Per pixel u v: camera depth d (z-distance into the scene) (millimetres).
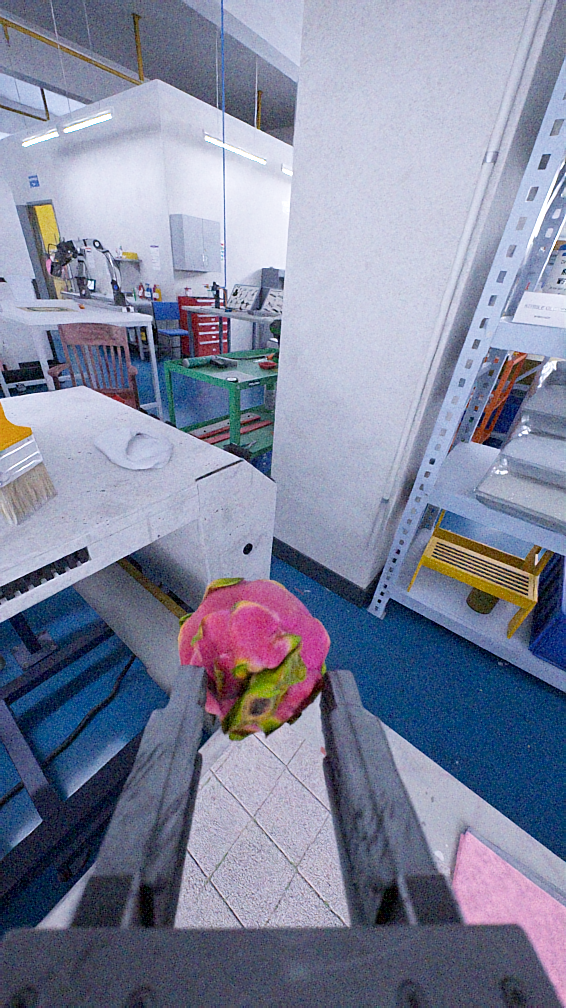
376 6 751
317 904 257
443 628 1536
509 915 253
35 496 432
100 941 57
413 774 333
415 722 1194
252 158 4856
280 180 5754
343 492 1386
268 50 4049
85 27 4887
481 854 281
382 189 887
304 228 1053
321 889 264
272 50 4043
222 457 603
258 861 274
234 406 1406
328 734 129
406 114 796
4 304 2707
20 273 3428
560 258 1015
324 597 1636
